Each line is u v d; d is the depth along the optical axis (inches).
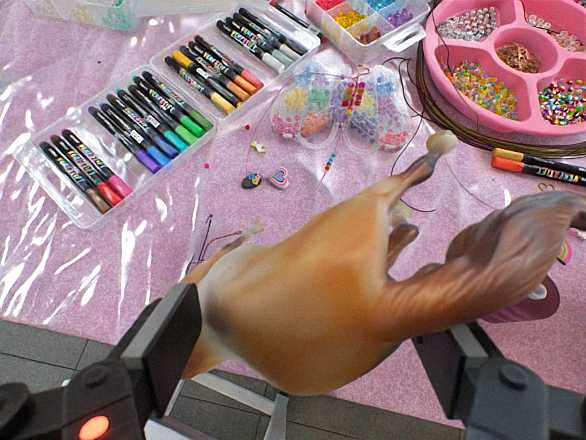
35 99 17.47
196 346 5.04
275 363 3.61
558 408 2.65
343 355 3.38
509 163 16.04
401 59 19.16
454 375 3.12
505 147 16.75
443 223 15.32
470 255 3.40
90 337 13.18
